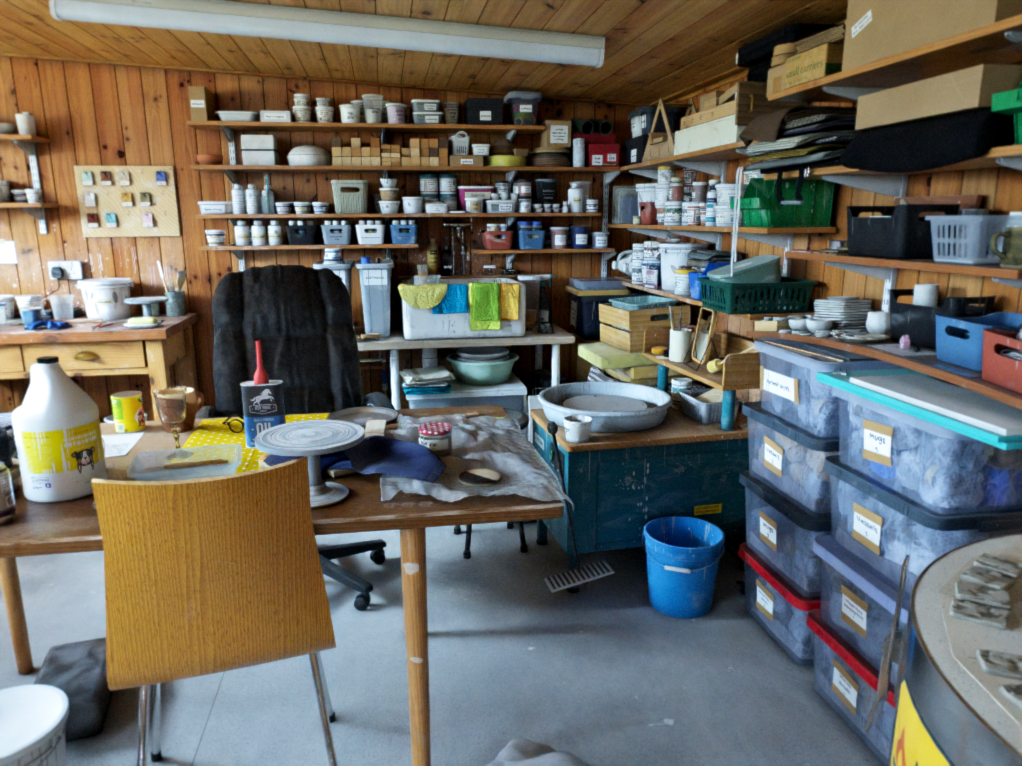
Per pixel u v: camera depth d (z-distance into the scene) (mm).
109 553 1280
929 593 923
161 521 1263
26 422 1468
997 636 826
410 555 1484
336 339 2850
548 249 3781
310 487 1508
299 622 1443
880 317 2046
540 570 2800
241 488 1284
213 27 2365
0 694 1685
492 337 3528
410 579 1497
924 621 860
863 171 1881
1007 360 1439
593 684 2115
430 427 1796
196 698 2063
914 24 1606
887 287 2142
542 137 3769
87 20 2323
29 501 1520
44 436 1476
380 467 1633
